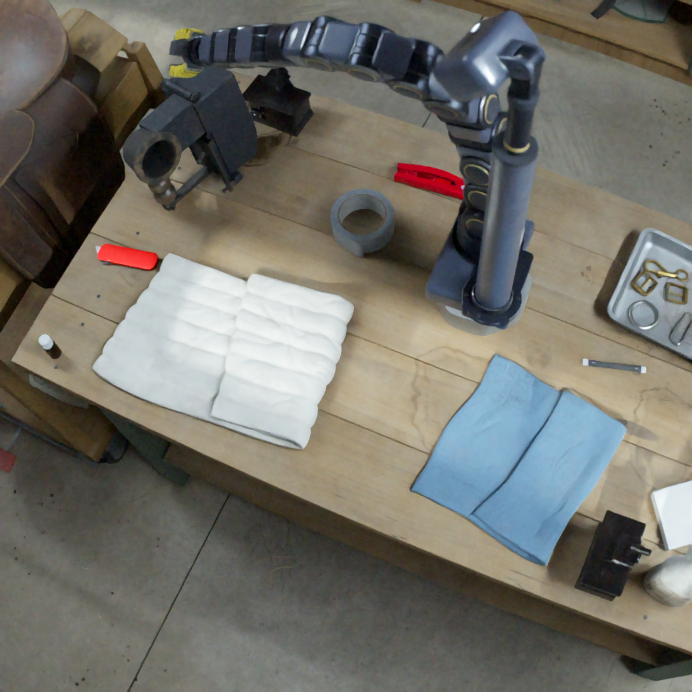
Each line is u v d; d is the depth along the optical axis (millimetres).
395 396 1439
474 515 1342
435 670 1992
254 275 1525
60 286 1570
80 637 2070
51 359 1508
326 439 1416
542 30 2783
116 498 2222
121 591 2117
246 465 1406
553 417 1394
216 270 1545
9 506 2227
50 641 2067
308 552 2136
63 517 2207
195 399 1447
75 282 1571
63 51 1575
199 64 1229
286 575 2115
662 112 2635
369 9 2889
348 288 1527
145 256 1572
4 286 1697
